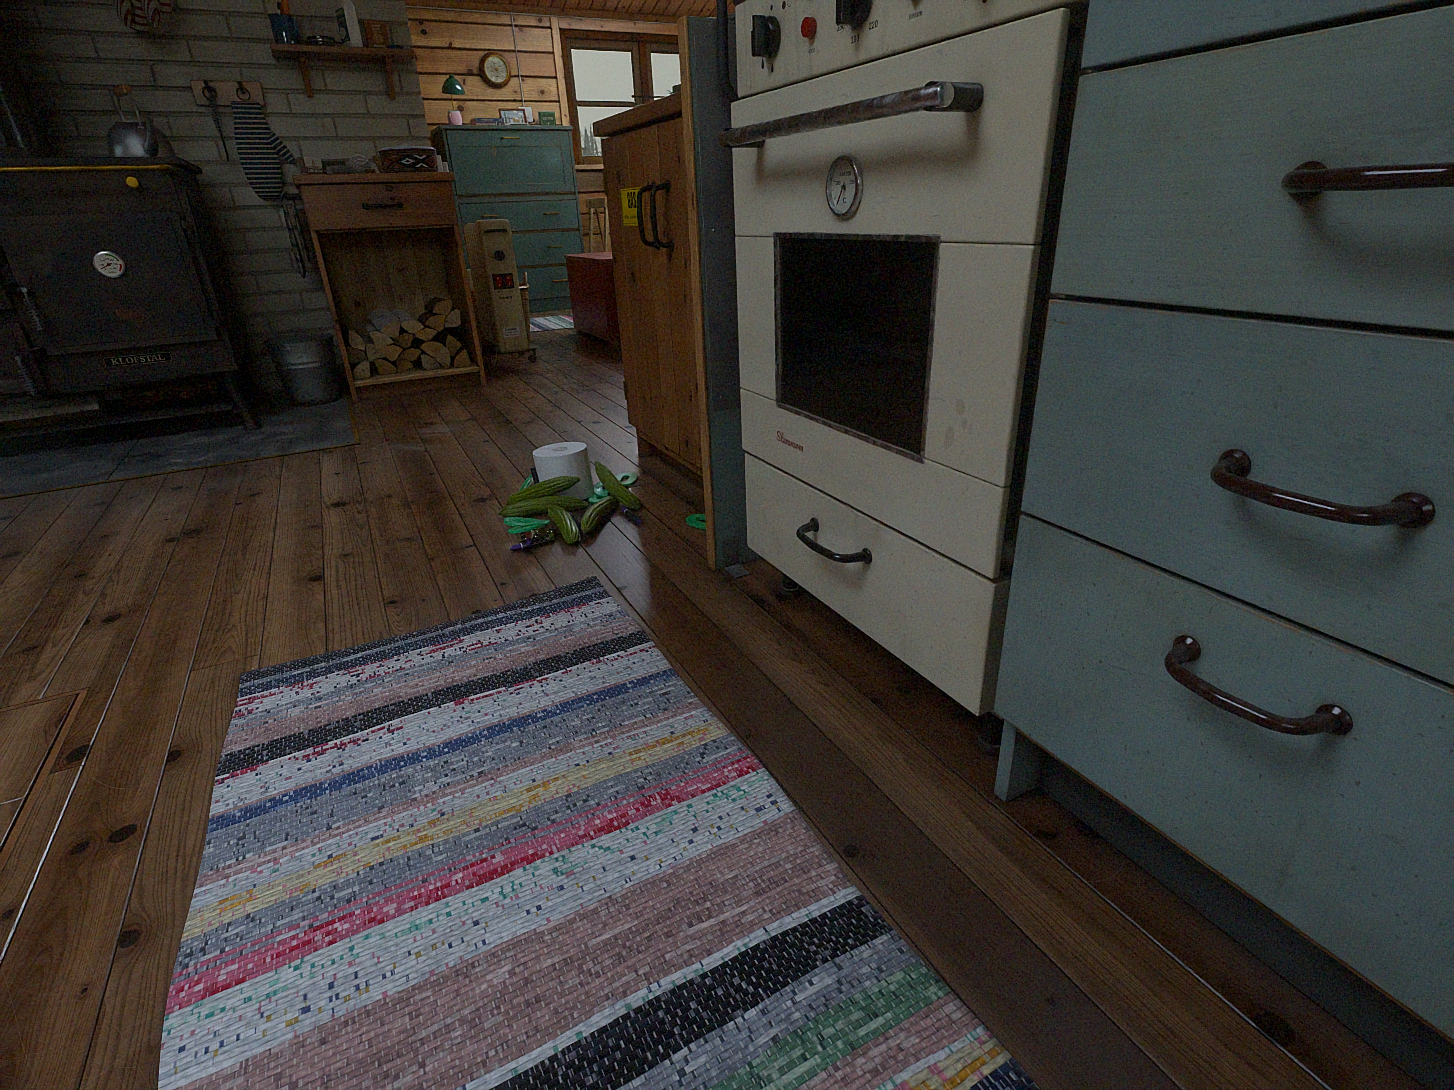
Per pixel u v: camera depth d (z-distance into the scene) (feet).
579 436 7.362
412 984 2.141
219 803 2.843
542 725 3.201
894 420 3.932
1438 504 1.354
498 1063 1.932
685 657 3.672
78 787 2.981
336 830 2.694
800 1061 1.908
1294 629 1.625
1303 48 1.380
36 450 7.622
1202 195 1.592
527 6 15.673
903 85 2.311
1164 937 2.203
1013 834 2.579
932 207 2.317
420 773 2.954
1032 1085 1.836
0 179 6.476
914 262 3.813
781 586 4.229
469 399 9.034
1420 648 1.428
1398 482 1.400
